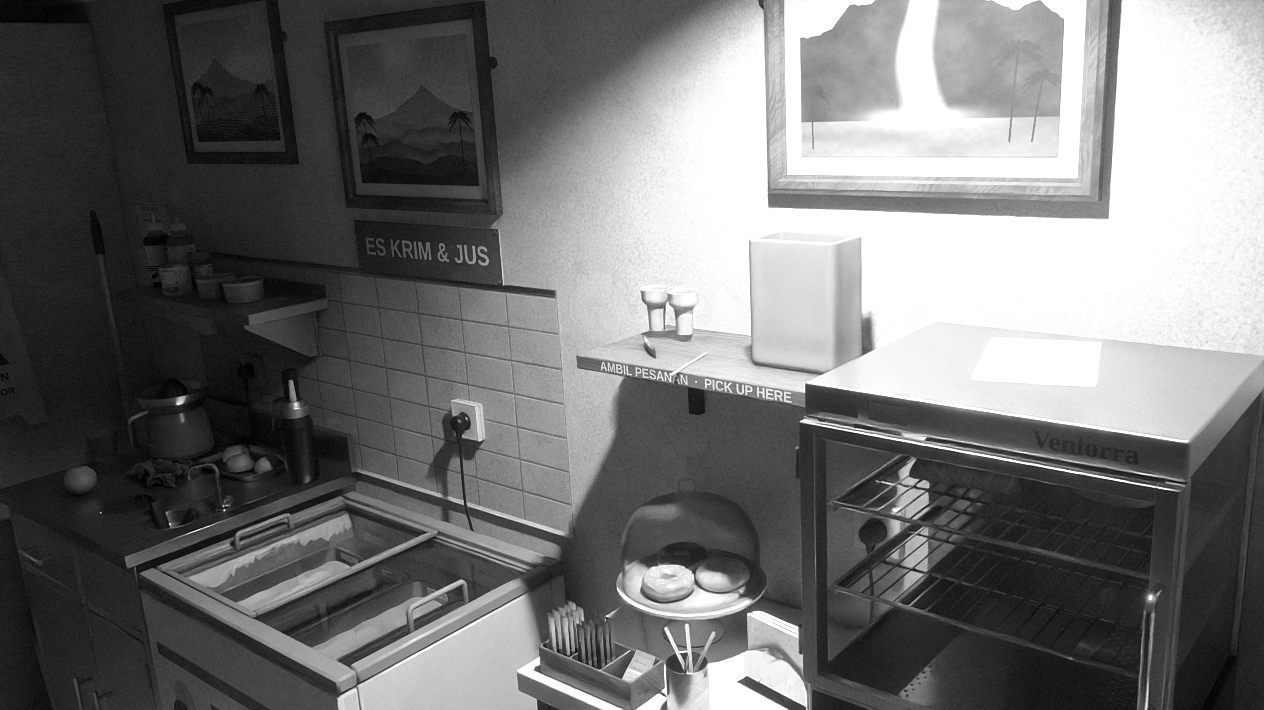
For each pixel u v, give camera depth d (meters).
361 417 2.702
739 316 1.867
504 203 2.187
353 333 2.640
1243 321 1.356
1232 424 1.206
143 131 3.102
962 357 1.397
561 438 2.234
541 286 2.172
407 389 2.547
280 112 2.620
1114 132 1.403
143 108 3.071
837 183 1.661
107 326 3.297
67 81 3.122
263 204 2.776
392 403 2.600
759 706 1.634
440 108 2.237
